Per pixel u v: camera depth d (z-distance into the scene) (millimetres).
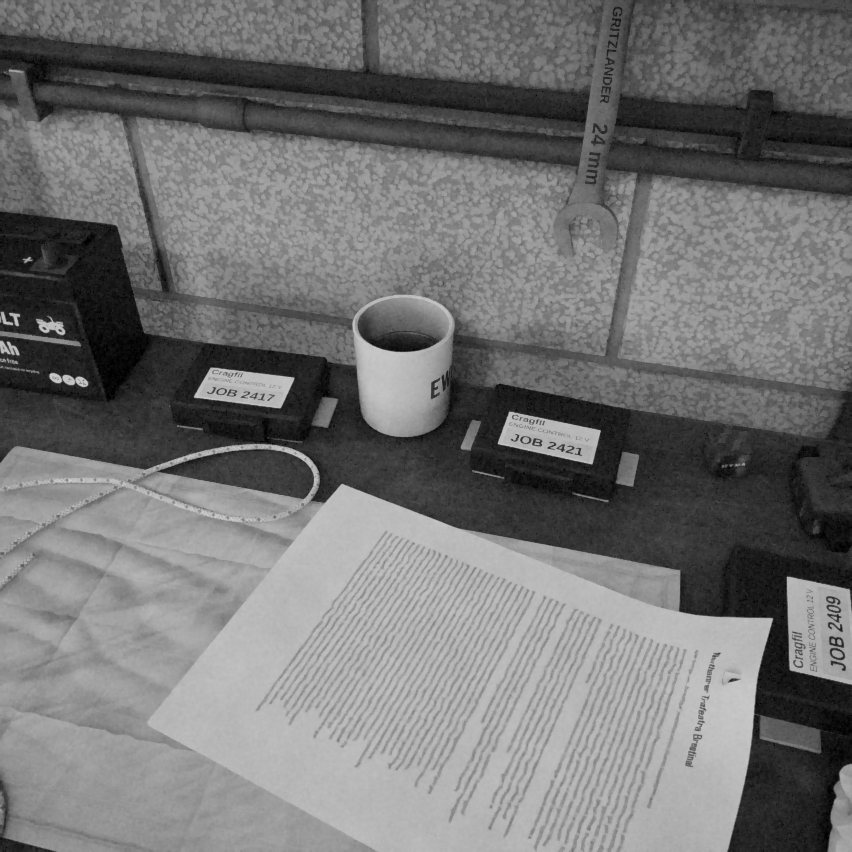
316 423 758
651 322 801
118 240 757
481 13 658
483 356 871
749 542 668
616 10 604
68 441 744
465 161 738
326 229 815
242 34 712
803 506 672
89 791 525
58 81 771
